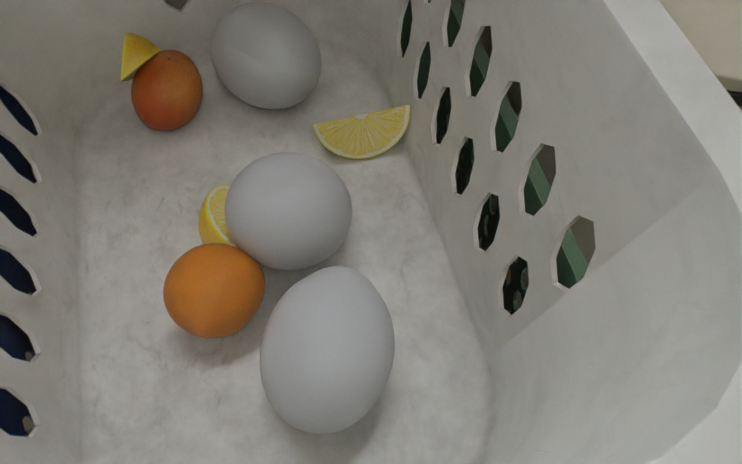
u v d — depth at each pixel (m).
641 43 0.217
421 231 0.406
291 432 0.345
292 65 0.417
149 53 0.431
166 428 0.349
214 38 0.431
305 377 0.301
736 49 0.345
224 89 0.476
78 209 0.423
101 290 0.394
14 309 0.325
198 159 0.443
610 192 0.237
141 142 0.453
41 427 0.315
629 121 0.223
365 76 0.476
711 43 0.347
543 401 0.283
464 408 0.347
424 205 0.414
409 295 0.383
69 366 0.355
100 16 0.450
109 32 0.459
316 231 0.349
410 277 0.389
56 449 0.321
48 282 0.363
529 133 0.286
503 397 0.333
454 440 0.339
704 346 0.180
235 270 0.343
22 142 0.385
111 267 0.402
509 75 0.296
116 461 0.341
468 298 0.371
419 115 0.408
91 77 0.463
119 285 0.395
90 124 0.463
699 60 0.212
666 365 0.195
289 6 0.479
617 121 0.229
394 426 0.344
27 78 0.414
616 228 0.237
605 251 0.245
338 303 0.310
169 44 0.480
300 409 0.306
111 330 0.380
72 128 0.451
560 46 0.256
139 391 0.360
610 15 0.226
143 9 0.459
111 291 0.394
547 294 0.288
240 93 0.433
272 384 0.311
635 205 0.225
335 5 0.470
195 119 0.462
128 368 0.368
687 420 0.159
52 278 0.368
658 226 0.215
